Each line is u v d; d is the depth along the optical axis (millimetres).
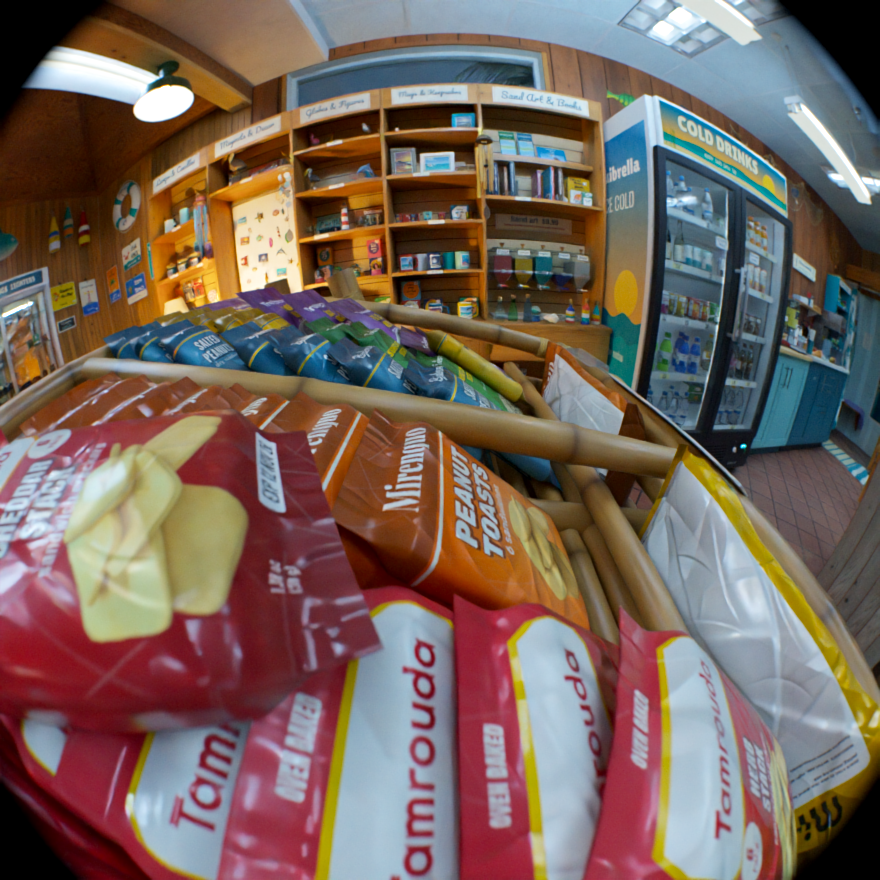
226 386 173
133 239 1414
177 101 618
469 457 166
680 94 937
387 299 1765
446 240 1667
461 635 63
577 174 1402
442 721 52
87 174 806
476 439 191
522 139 1322
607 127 1054
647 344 1243
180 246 1528
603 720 54
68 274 1079
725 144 675
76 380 150
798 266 1352
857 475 1202
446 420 186
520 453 199
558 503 228
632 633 74
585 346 1572
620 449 196
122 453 53
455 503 121
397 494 112
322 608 54
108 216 1239
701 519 148
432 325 491
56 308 1033
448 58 1123
